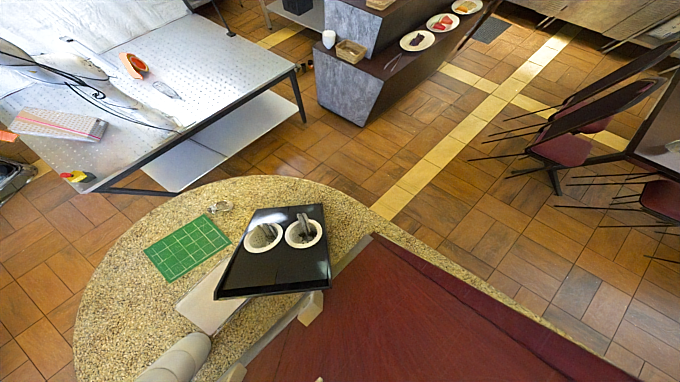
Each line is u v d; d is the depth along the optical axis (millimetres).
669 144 800
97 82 573
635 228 1412
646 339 1179
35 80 517
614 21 1827
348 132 1687
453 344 150
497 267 1315
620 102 796
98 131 832
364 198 1479
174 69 993
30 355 1134
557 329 471
